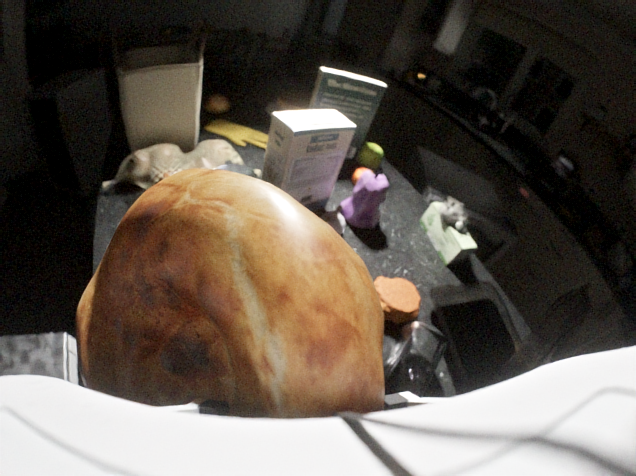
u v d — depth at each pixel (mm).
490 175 1708
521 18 1320
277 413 81
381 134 2527
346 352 83
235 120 753
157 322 127
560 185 1410
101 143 1335
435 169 1065
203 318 129
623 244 1140
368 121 660
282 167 418
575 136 1399
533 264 1556
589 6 690
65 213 1216
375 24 2098
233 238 103
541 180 1446
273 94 3323
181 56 588
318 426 53
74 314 907
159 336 127
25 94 726
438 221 603
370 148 738
